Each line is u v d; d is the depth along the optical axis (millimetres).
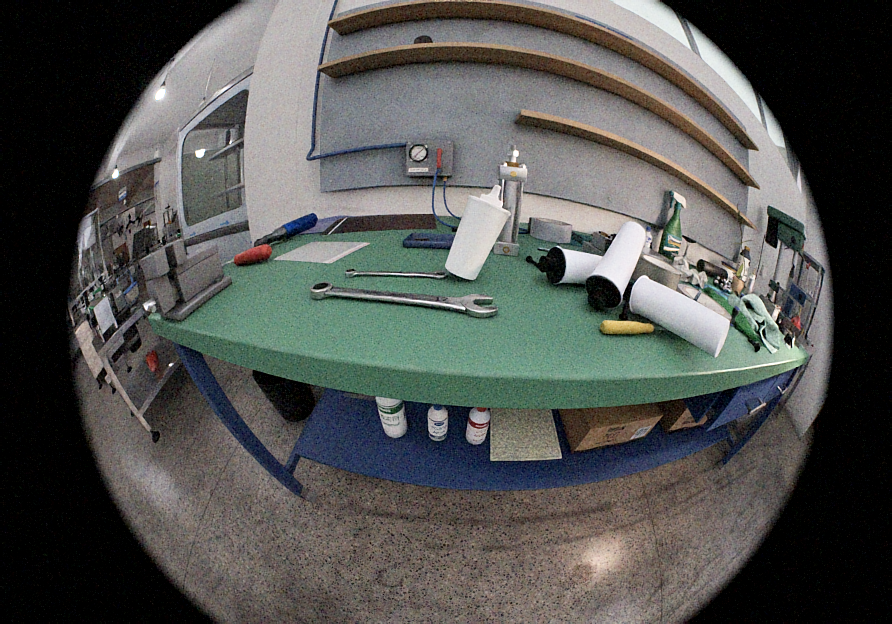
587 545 523
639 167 592
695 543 298
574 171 657
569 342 207
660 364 178
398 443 767
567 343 206
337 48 417
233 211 975
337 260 379
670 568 269
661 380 167
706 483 534
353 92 547
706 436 626
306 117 617
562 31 330
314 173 753
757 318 224
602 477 620
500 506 718
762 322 219
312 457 668
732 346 198
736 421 617
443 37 418
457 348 196
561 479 641
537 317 243
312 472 766
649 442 700
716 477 527
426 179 727
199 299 236
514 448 757
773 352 165
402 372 178
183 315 204
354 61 415
